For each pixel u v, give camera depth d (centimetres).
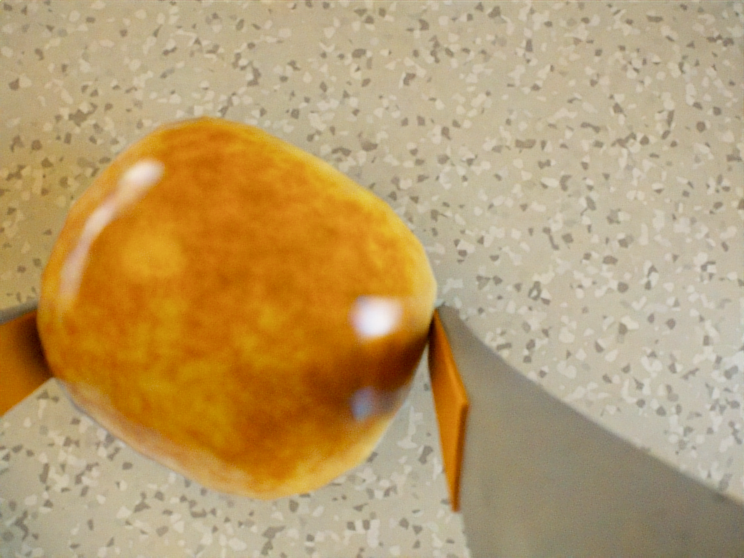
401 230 8.3
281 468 7.6
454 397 6.4
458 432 6.1
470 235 12.3
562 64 12.7
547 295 12.2
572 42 12.7
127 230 7.2
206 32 12.6
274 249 7.2
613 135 12.6
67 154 12.3
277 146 8.3
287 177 7.8
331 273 7.3
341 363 7.3
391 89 12.5
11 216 12.2
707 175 12.5
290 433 7.3
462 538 11.8
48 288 7.6
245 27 12.6
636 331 12.2
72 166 12.3
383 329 7.6
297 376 7.2
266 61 12.6
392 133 12.5
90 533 11.7
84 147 12.3
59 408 11.9
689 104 12.6
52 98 12.4
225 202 7.3
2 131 12.3
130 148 8.1
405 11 12.7
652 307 12.3
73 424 11.8
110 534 11.7
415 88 12.6
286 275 7.1
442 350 7.8
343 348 7.3
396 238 8.1
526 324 12.2
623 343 12.2
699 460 12.0
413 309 8.1
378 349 7.6
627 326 12.2
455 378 6.6
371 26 12.7
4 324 8.1
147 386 7.2
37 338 8.8
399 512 11.8
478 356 7.2
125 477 11.8
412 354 8.2
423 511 11.8
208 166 7.5
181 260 7.0
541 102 12.6
